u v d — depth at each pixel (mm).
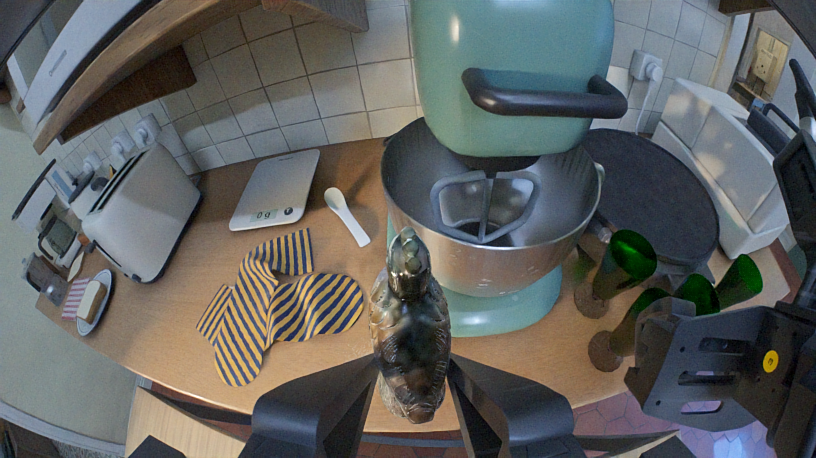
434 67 123
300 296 363
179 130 533
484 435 82
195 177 585
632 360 256
